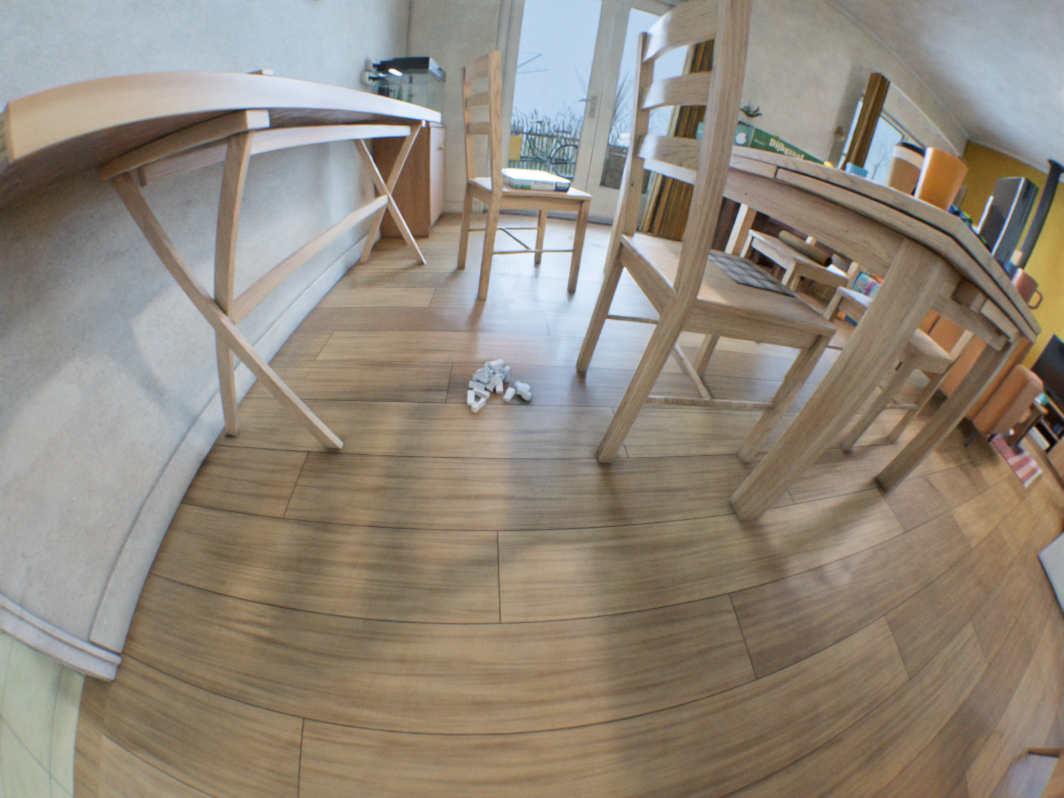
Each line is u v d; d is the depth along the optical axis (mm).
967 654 395
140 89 110
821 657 489
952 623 479
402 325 1201
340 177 1297
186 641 367
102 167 224
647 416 990
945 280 303
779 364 1367
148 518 452
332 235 933
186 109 178
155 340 492
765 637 534
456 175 2389
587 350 1056
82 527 281
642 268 713
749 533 721
